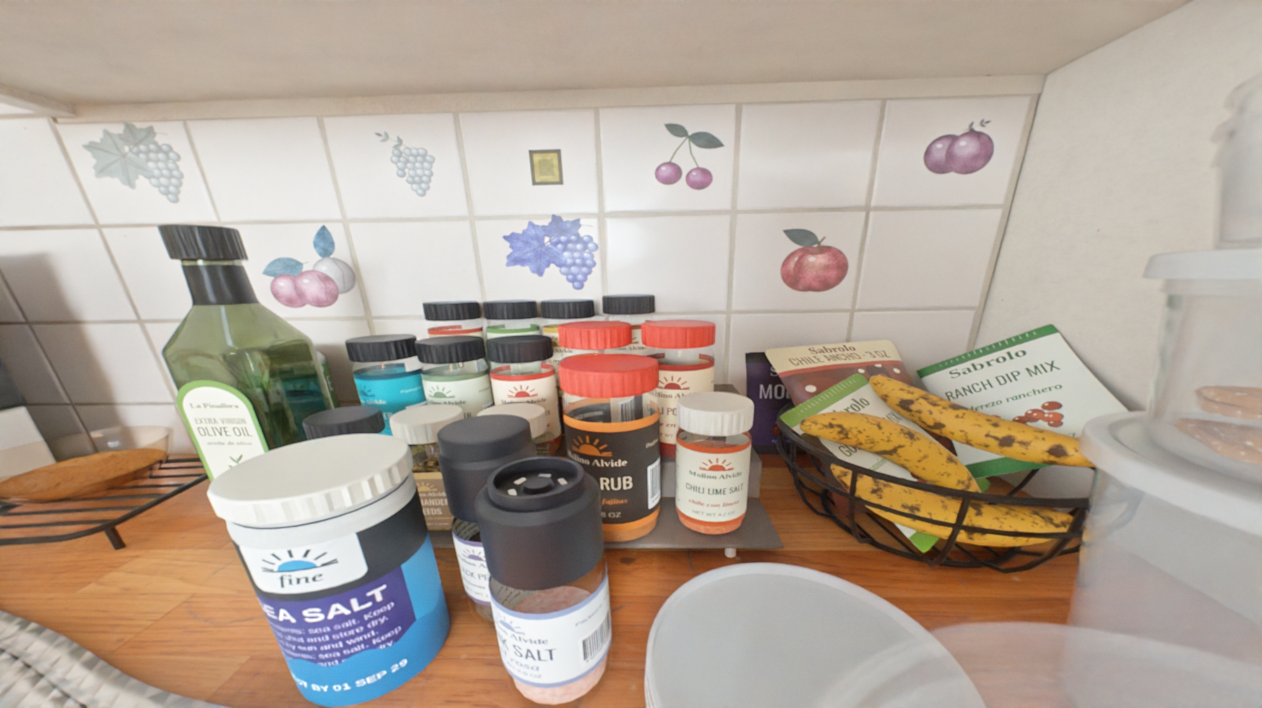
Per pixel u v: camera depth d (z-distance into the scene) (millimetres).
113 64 278
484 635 213
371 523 162
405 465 177
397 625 179
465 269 375
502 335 343
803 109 327
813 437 264
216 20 233
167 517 326
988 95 322
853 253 363
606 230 361
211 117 340
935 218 351
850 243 360
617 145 338
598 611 169
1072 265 301
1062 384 283
